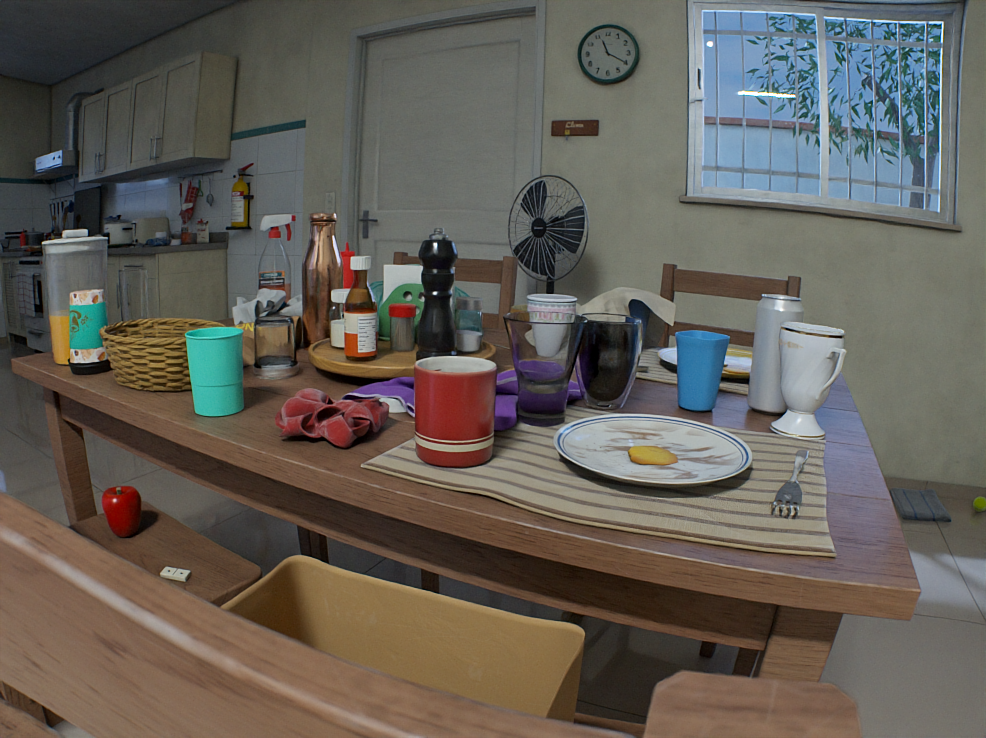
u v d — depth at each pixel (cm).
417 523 51.2
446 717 9.1
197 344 65.8
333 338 95.1
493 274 169.1
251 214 354.8
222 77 335.0
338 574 42.1
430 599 40.0
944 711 102.4
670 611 48.7
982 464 206.0
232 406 69.3
